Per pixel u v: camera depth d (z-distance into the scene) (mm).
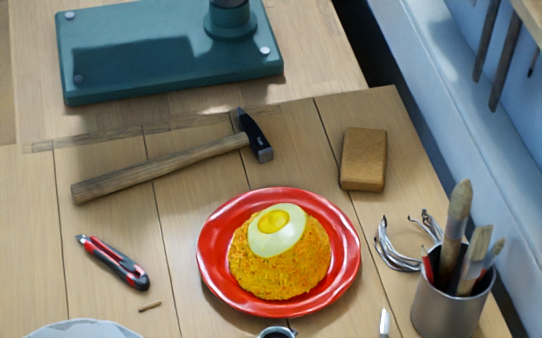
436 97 1189
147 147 1222
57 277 1081
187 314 1046
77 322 981
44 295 1064
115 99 1425
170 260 1097
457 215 914
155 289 1070
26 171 1194
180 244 1113
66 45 1462
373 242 1114
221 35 1456
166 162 1174
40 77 1464
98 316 1045
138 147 1222
